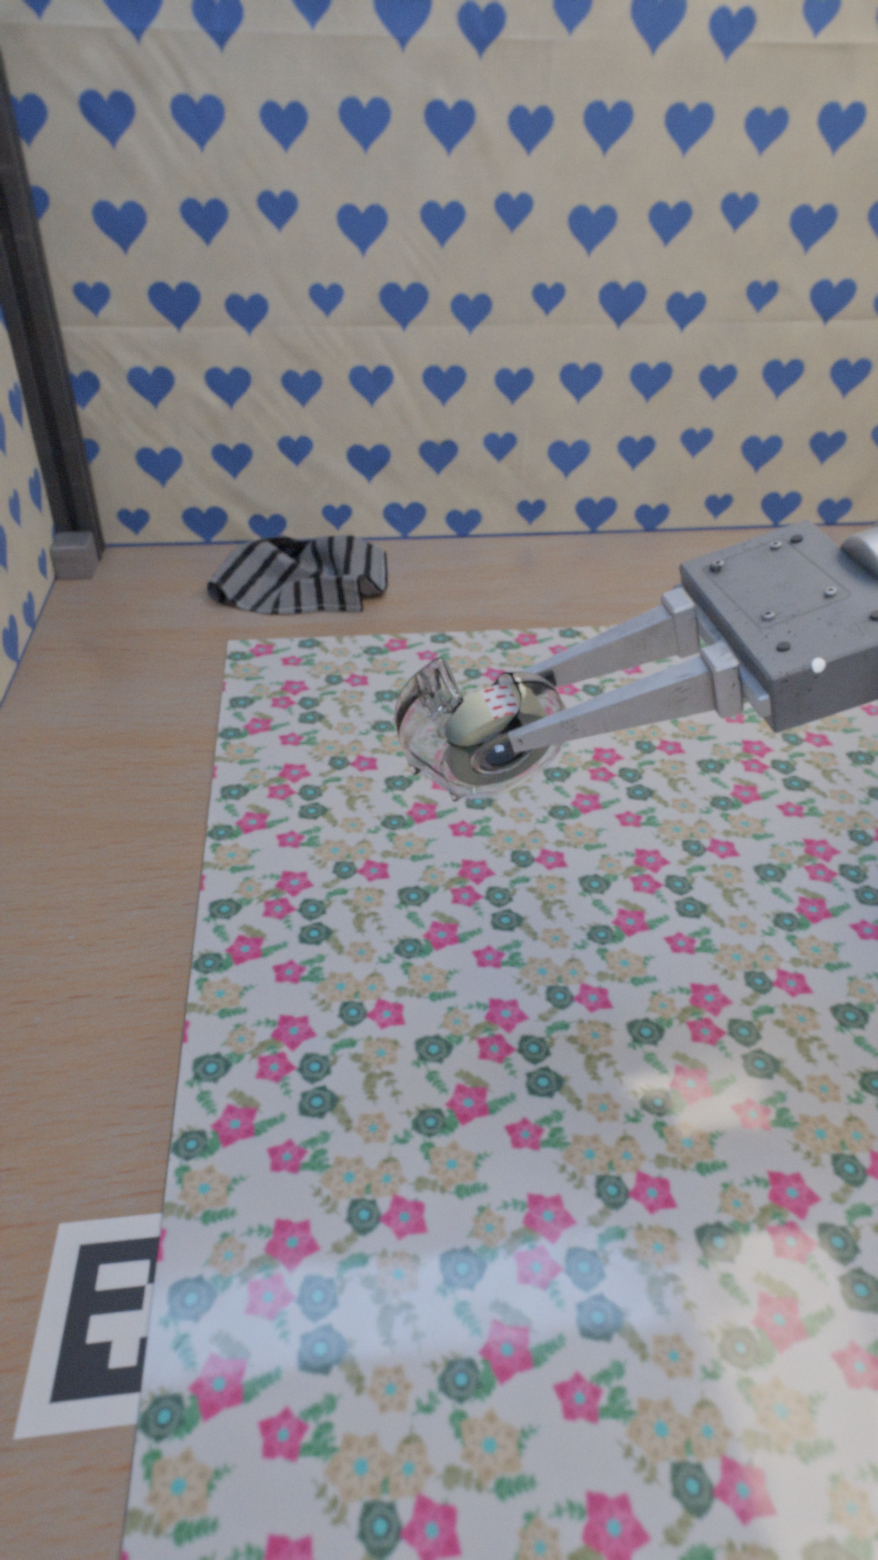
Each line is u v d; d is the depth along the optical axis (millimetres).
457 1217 490
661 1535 392
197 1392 427
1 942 632
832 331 1048
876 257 1009
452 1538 389
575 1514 396
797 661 429
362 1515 394
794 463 1132
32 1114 535
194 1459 408
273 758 790
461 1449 413
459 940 637
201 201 912
